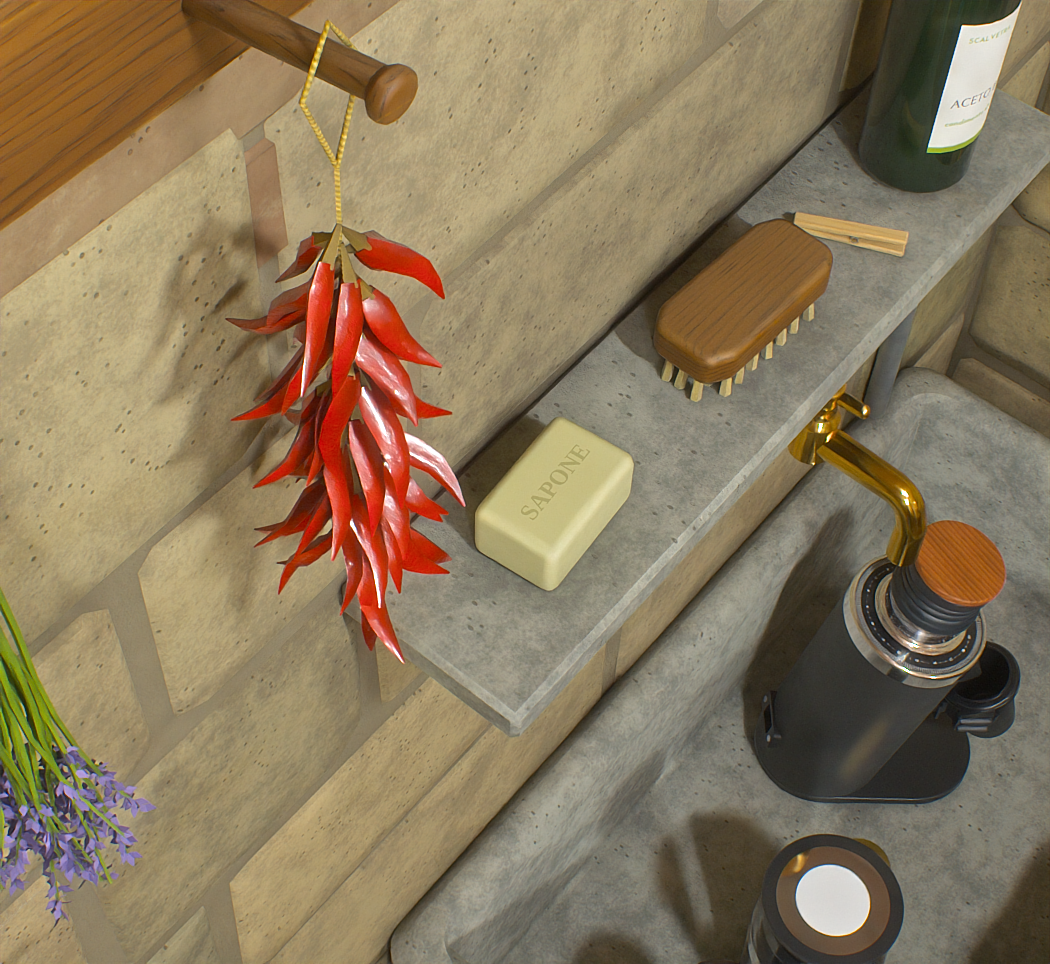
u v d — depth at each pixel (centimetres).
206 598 90.0
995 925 164.8
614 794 161.5
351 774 119.0
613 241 106.2
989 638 182.2
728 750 174.3
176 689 93.0
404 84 57.3
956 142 117.1
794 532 166.9
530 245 97.9
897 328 164.1
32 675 63.0
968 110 115.0
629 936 163.3
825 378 111.9
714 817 170.2
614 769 156.6
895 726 159.3
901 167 119.1
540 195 96.5
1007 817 171.0
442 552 83.8
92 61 59.6
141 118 63.2
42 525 75.1
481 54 82.7
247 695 100.2
